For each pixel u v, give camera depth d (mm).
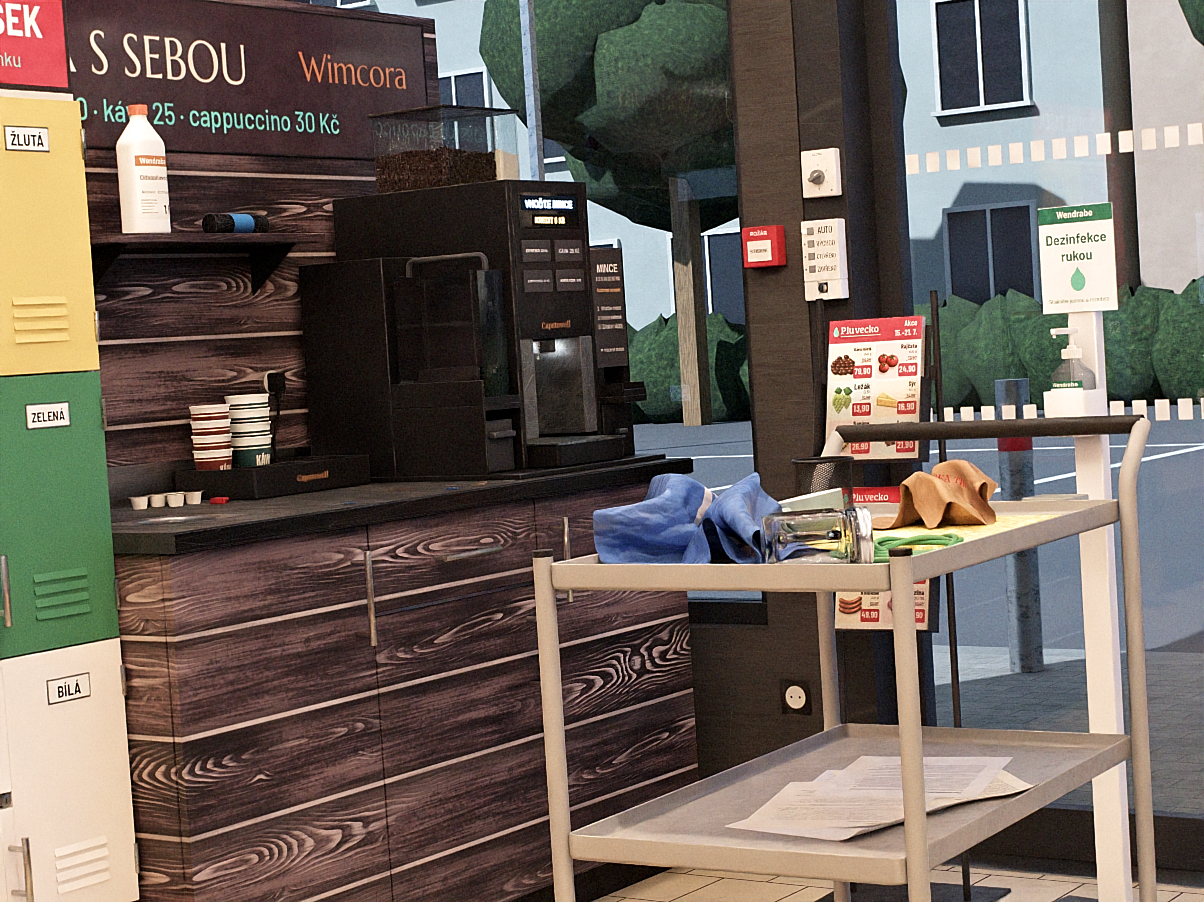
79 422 3699
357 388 4714
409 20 5144
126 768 3766
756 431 5047
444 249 4707
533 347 4730
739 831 2819
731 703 5142
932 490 3079
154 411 4482
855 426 3438
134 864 3776
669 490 2844
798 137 4927
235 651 3814
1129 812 4752
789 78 4928
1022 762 3138
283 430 4780
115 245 4276
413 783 4182
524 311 4644
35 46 3663
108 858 3730
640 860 2718
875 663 4927
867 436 3423
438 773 4241
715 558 2871
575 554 4610
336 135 4927
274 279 4768
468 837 4310
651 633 4827
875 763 3193
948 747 3281
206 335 4603
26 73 3646
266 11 4757
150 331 4478
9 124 3594
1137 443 3171
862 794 2979
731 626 5156
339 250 4871
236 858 3806
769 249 4941
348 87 4962
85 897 3688
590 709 4641
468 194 4659
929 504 3080
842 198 4878
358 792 4058
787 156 4946
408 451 4649
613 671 4710
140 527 3833
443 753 4254
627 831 2859
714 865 2664
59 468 3662
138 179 4316
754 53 4973
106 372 4382
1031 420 3288
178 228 4545
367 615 4088
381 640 4118
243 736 3826
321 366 4767
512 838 4420
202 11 4605
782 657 5055
